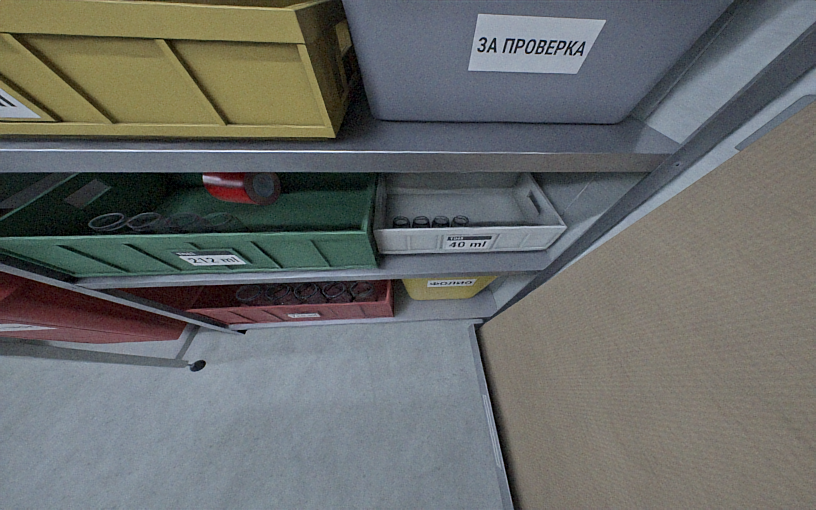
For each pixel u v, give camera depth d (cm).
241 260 48.5
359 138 28.3
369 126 30.7
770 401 22.5
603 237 46.1
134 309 78.6
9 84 20.3
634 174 39.3
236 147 25.7
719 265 26.1
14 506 67.1
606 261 40.1
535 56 25.7
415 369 94.8
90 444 76.4
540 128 32.4
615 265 38.4
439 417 84.6
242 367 92.9
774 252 22.4
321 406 85.4
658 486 31.9
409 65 25.9
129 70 20.1
